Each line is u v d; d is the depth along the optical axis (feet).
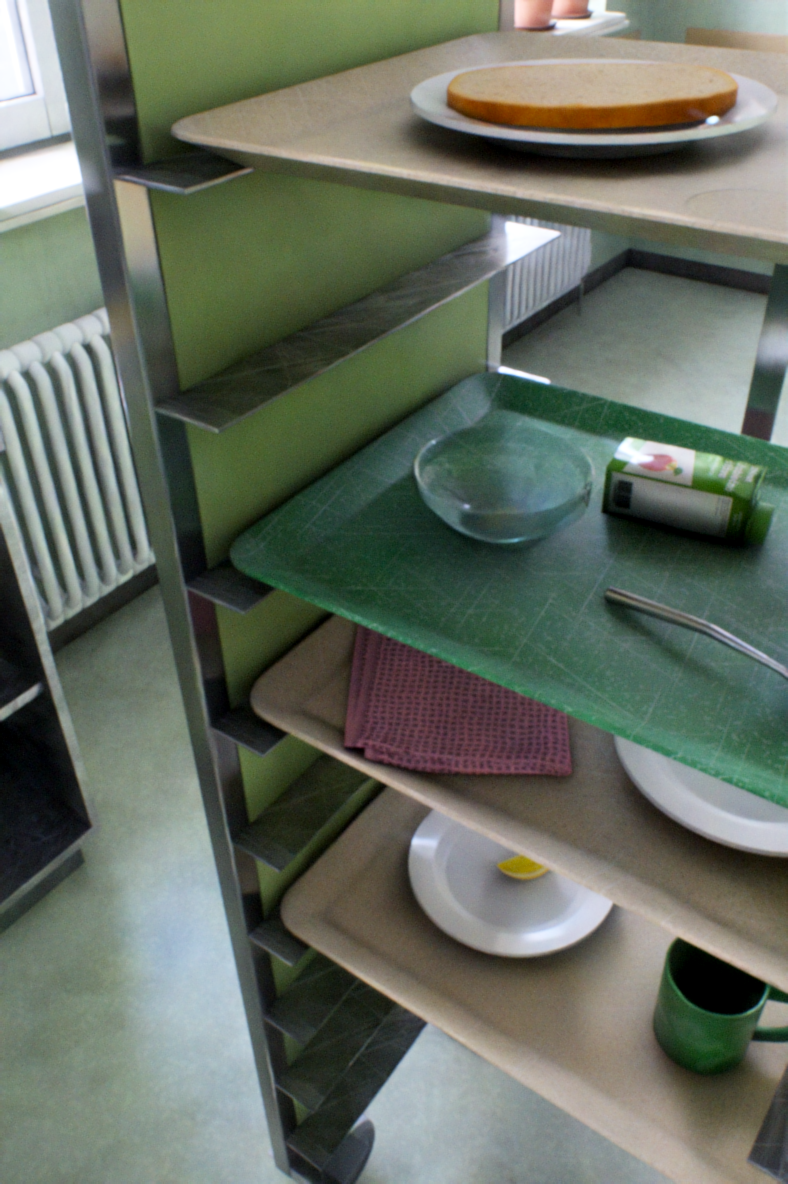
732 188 1.491
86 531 6.484
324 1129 3.721
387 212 2.309
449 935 2.907
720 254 12.296
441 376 2.750
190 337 1.940
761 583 2.115
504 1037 2.655
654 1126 2.466
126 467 6.576
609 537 2.262
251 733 2.405
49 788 5.533
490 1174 4.340
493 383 2.801
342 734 2.373
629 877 2.039
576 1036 2.656
